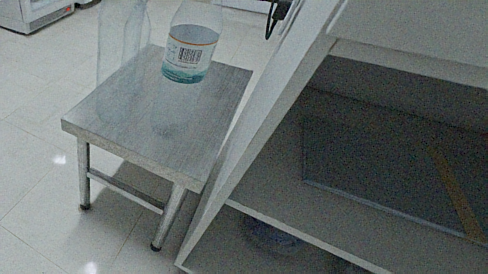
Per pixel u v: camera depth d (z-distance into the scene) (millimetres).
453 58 214
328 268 708
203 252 733
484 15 194
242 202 474
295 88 305
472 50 206
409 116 660
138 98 692
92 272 785
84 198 875
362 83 682
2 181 1015
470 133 618
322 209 467
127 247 841
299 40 365
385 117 655
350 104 692
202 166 530
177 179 537
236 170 420
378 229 441
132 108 661
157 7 2446
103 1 2542
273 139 592
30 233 868
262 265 711
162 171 547
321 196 486
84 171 769
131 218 913
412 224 449
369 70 659
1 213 919
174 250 836
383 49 246
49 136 1197
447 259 407
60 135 1203
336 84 713
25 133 1209
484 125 609
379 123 638
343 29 239
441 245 423
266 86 507
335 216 457
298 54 320
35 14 1858
